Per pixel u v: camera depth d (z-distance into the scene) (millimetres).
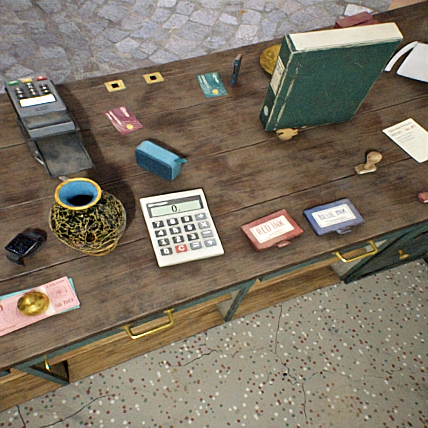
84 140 1065
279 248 969
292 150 1103
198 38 2491
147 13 2551
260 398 1614
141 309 881
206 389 1614
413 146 1134
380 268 1665
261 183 1048
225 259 946
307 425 1588
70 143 933
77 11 2512
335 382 1661
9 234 939
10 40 2365
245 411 1591
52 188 999
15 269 904
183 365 1646
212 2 2638
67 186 750
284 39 911
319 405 1620
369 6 2716
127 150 1065
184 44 2462
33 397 1461
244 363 1665
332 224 990
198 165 1060
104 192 819
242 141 1105
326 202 1036
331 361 1694
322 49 899
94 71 2319
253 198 1026
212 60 1231
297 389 1638
